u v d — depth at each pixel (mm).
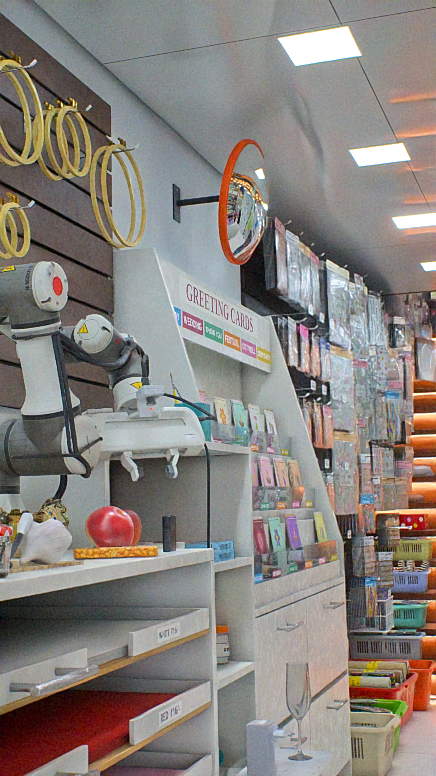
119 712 1513
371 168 3856
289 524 3287
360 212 4447
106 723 1439
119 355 1713
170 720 1483
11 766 1215
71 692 1682
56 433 1530
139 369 1751
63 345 1549
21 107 2384
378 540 5699
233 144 3560
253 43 2777
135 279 2824
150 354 2788
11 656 1307
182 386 2749
